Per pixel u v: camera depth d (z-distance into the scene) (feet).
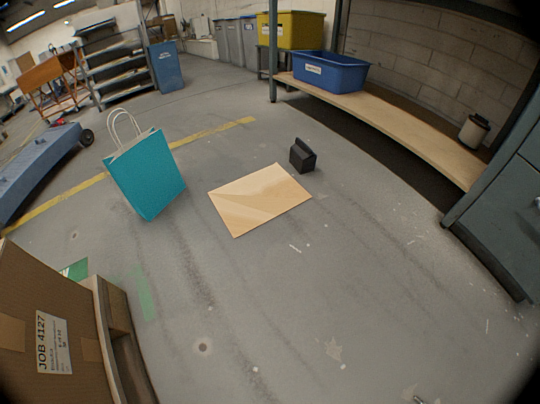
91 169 3.011
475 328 1.170
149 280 1.733
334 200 2.361
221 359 1.300
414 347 1.218
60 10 12.376
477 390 0.788
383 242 1.945
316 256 1.891
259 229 2.121
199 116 4.028
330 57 3.525
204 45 9.013
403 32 2.642
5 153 4.538
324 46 4.447
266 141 3.240
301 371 1.226
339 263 1.827
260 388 1.151
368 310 1.502
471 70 1.964
